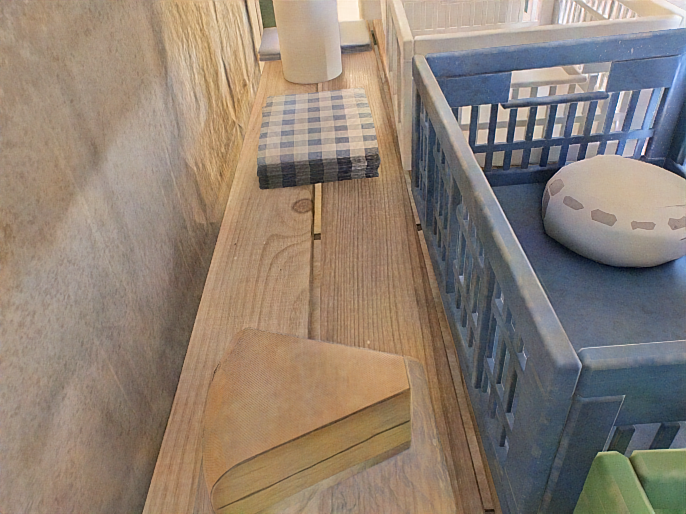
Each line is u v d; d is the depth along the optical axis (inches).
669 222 17.68
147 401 23.08
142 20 25.99
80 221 18.82
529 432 10.11
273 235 23.42
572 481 10.60
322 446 12.90
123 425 20.93
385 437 13.91
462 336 16.28
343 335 18.39
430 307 19.15
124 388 21.21
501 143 23.00
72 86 19.01
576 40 20.49
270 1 46.84
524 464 10.62
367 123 28.61
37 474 15.52
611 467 7.10
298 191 26.22
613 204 18.09
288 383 13.56
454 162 14.64
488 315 12.98
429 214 20.59
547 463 10.15
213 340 18.68
